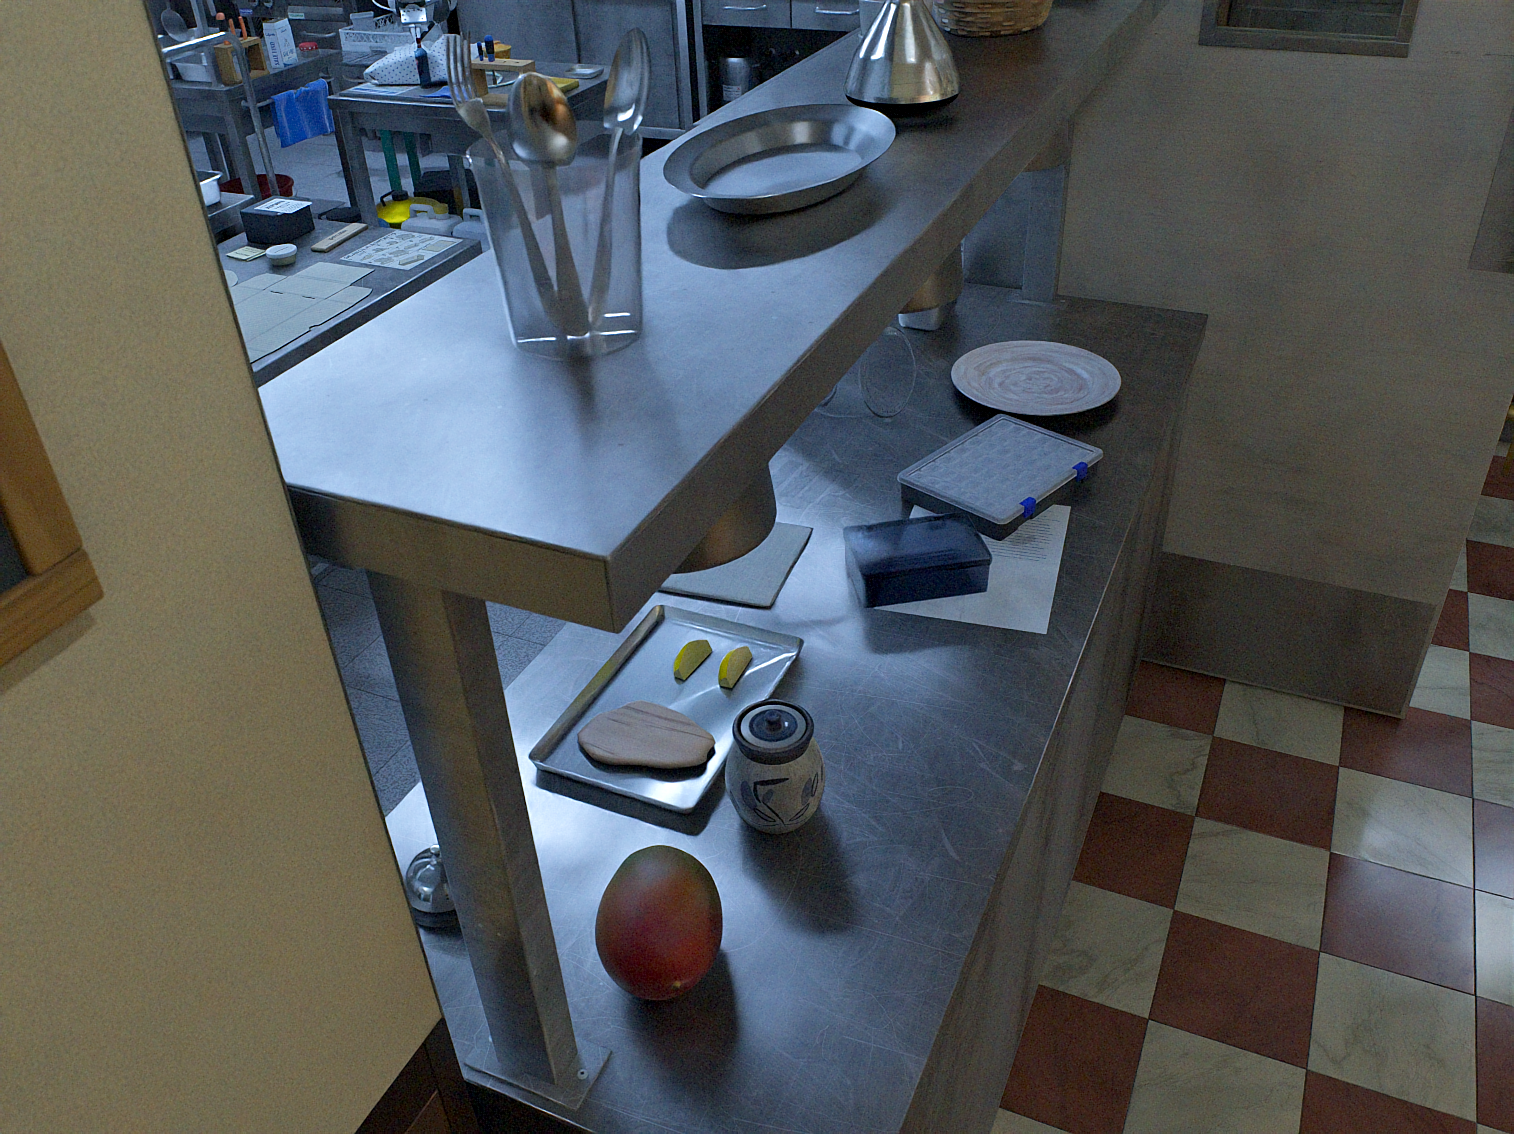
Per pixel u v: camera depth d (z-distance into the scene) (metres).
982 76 1.418
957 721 1.364
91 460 0.571
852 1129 0.975
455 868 0.892
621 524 0.656
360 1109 0.882
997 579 1.580
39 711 0.572
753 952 1.120
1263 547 2.548
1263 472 2.462
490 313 0.899
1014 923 1.484
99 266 0.553
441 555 0.685
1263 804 2.458
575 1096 1.004
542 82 0.700
